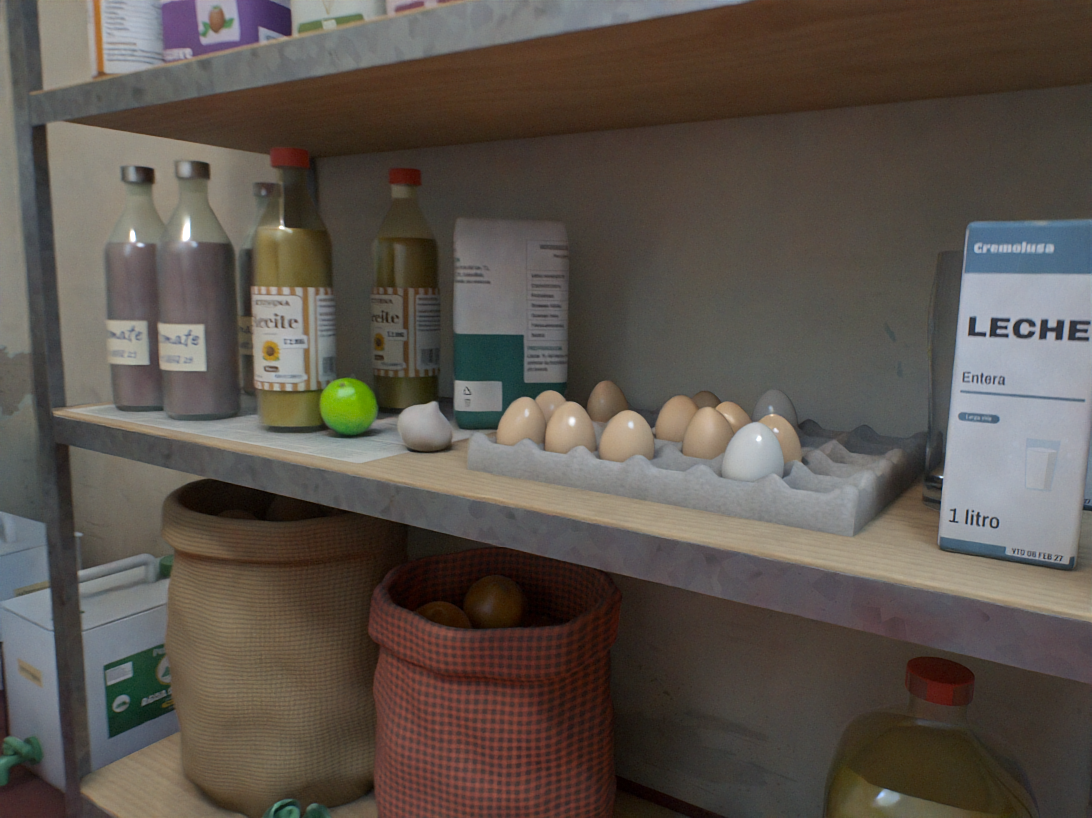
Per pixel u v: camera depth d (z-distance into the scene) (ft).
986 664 2.593
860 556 1.584
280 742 3.018
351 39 2.038
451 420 3.028
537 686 2.475
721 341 2.950
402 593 2.914
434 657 2.452
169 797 3.271
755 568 1.618
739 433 1.892
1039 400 1.506
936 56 2.008
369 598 3.082
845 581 1.525
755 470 1.847
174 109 2.821
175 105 2.754
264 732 3.020
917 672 2.054
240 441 2.572
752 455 1.851
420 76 2.300
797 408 2.828
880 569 1.513
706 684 3.141
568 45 1.972
